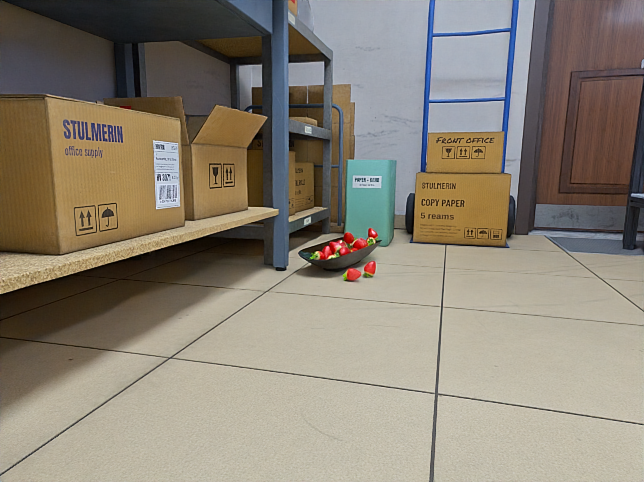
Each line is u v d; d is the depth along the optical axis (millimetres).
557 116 2432
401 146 2472
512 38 2074
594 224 2462
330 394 713
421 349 889
